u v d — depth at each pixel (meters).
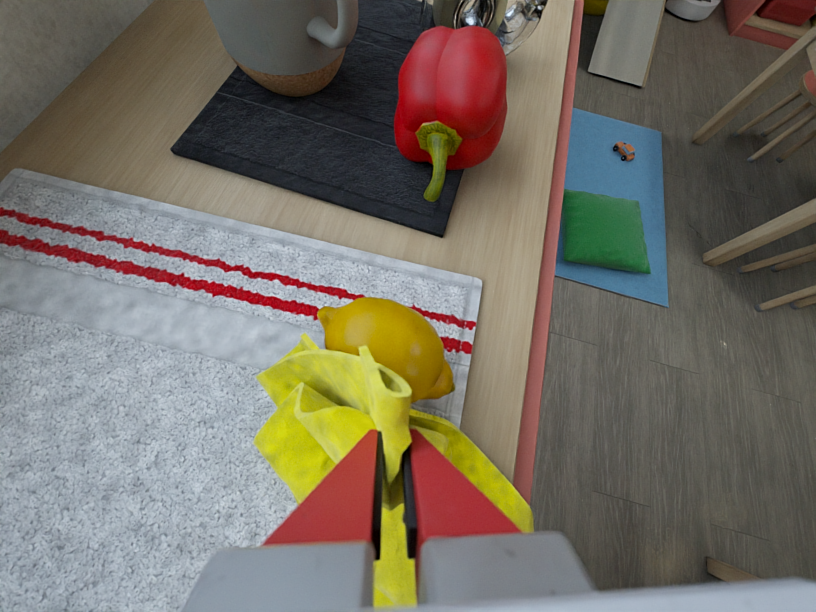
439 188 0.194
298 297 0.183
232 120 0.223
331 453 0.102
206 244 0.189
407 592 0.114
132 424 0.152
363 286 0.189
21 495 0.139
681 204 1.315
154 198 0.201
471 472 0.157
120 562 0.134
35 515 0.137
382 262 0.196
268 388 0.147
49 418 0.150
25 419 0.149
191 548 0.138
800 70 1.749
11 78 0.207
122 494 0.142
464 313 0.189
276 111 0.230
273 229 0.197
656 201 1.296
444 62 0.164
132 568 0.134
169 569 0.135
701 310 1.143
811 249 1.019
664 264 1.189
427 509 0.059
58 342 0.162
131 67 0.238
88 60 0.244
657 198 1.302
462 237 0.213
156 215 0.192
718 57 1.718
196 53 0.250
